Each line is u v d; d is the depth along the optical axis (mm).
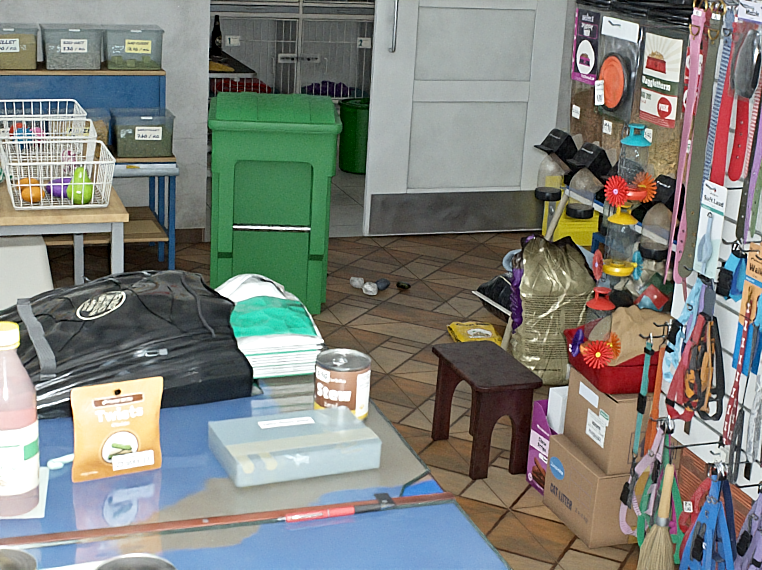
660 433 3065
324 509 1450
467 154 6099
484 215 6219
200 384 1733
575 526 3352
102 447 1489
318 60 8526
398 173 6004
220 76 6730
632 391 3214
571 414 3419
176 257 5581
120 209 3267
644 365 3052
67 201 3316
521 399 3613
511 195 6234
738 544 2814
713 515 2834
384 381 4326
